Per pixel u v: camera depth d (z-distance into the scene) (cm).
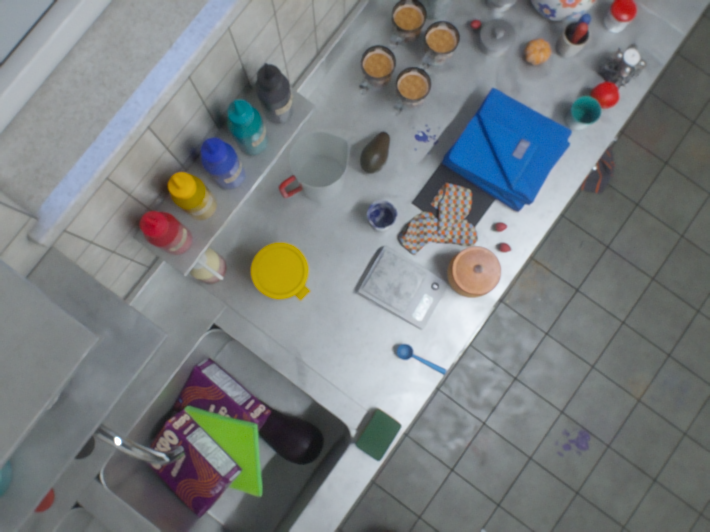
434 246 145.9
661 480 226.4
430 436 228.2
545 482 226.3
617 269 236.1
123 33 90.9
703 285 235.4
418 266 142.9
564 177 148.0
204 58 98.9
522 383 230.7
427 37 145.2
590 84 150.9
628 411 229.5
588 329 233.2
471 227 145.9
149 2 91.5
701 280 235.6
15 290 64.1
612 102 144.5
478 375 231.0
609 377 231.0
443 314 143.9
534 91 150.7
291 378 142.0
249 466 153.7
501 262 145.5
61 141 88.9
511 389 230.4
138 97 89.7
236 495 163.8
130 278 130.6
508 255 145.7
